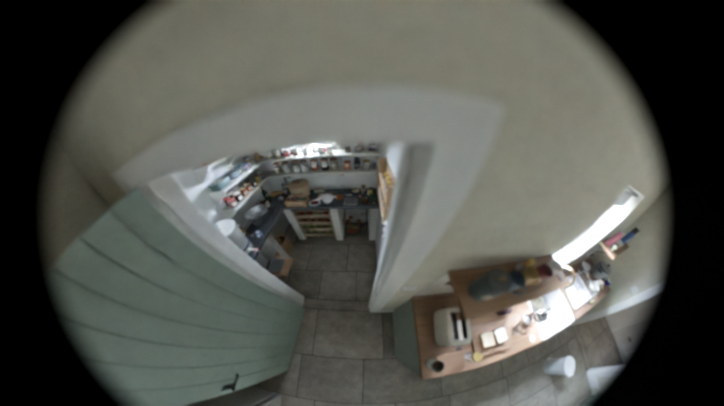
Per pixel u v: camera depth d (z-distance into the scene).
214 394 0.277
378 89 0.133
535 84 0.090
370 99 0.142
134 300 0.185
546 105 0.105
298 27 0.081
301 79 0.133
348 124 0.166
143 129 0.132
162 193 0.339
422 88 0.128
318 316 1.554
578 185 0.192
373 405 0.752
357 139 0.182
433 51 0.099
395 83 0.137
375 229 2.238
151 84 0.079
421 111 0.148
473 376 0.821
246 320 0.703
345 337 1.362
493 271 0.401
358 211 2.593
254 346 0.707
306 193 2.024
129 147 0.147
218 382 0.343
